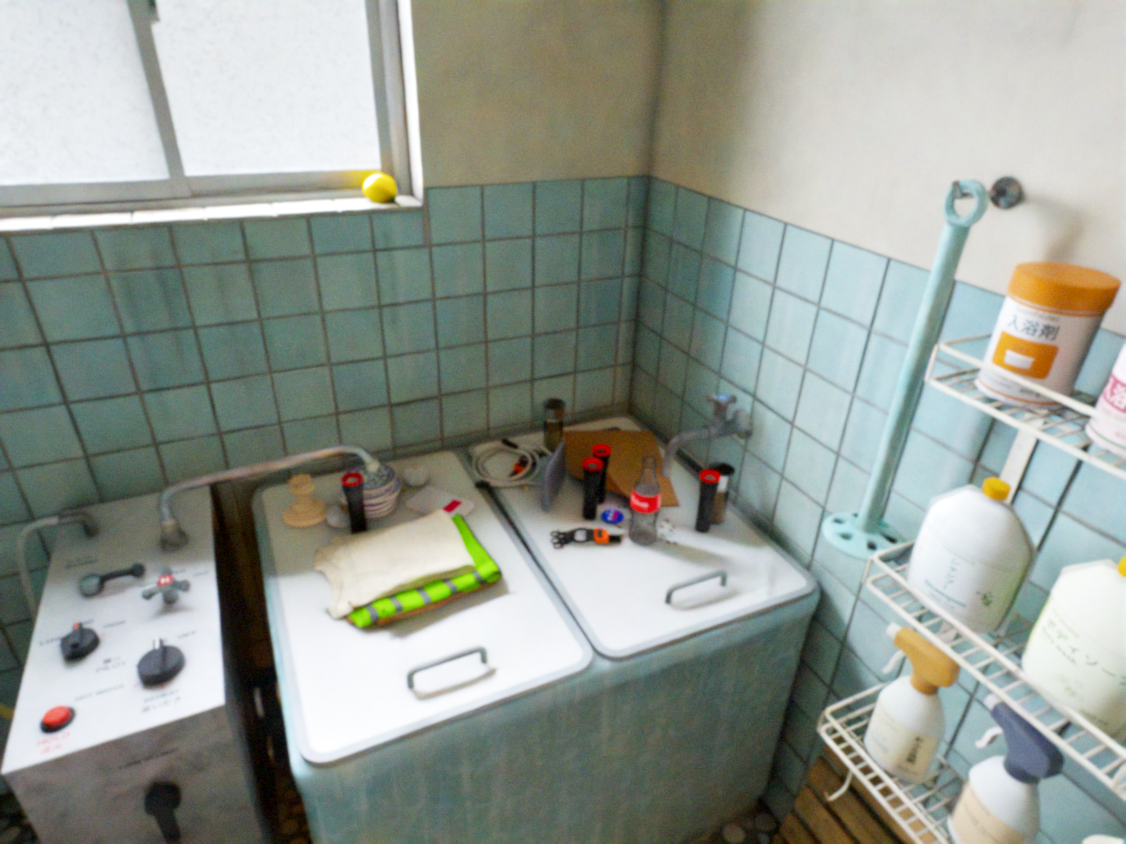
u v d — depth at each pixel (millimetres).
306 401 1411
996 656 797
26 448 1237
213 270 1232
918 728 987
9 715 1309
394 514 1368
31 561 1329
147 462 1334
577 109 1377
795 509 1280
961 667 1021
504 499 1419
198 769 960
